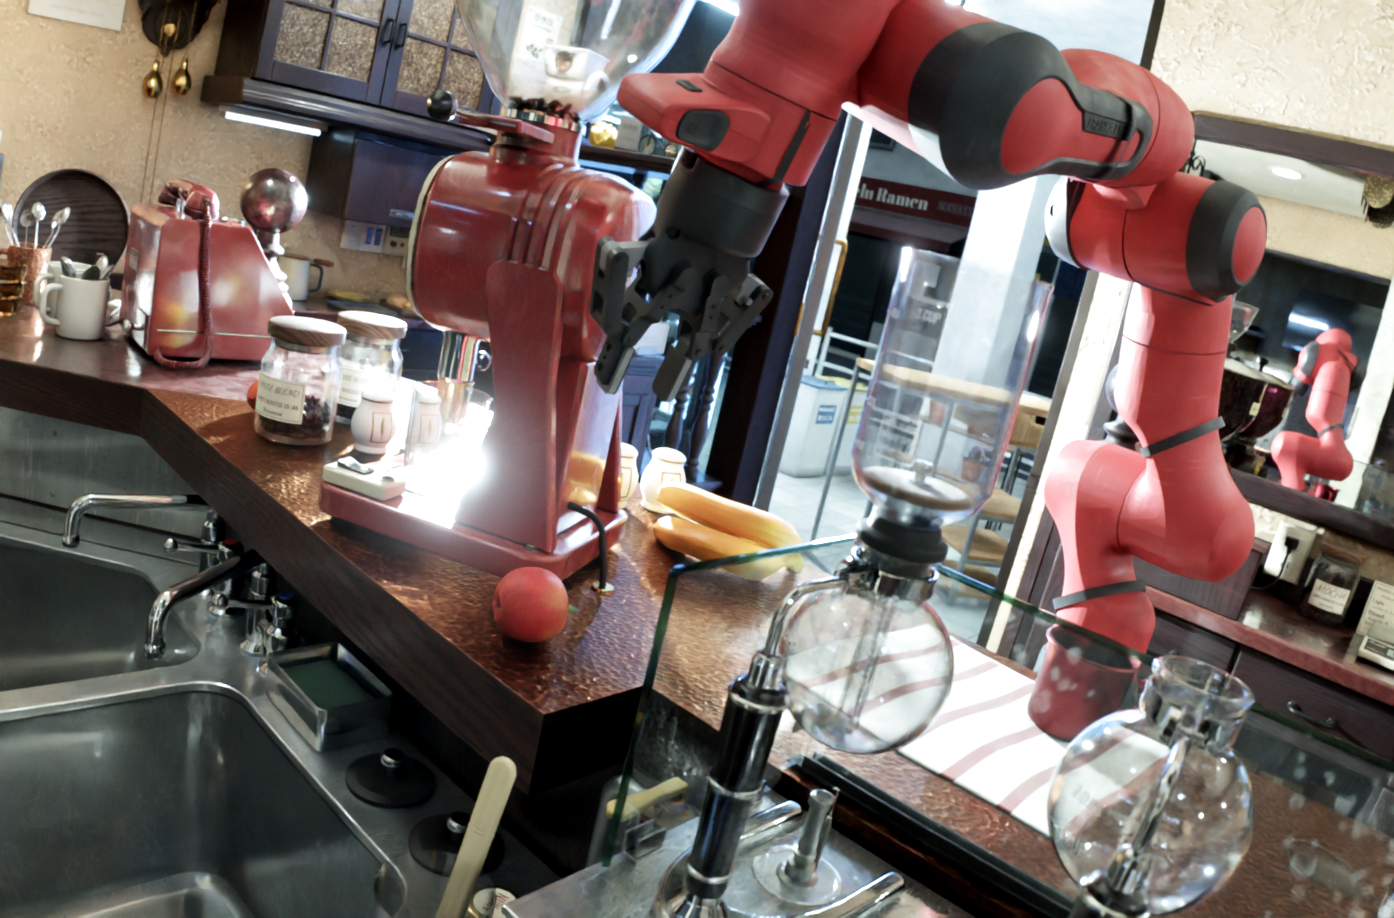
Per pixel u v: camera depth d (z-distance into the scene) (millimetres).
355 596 820
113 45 2385
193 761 959
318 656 993
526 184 811
